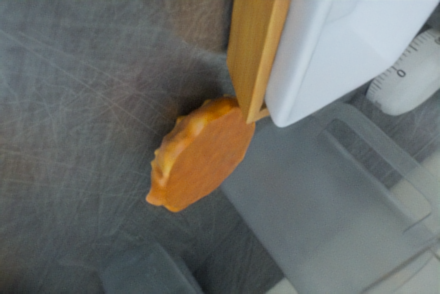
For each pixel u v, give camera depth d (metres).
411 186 0.333
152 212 0.274
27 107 0.131
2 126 0.130
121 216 0.247
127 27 0.130
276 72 0.142
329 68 0.172
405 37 0.172
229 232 0.486
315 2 0.106
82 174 0.183
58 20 0.113
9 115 0.129
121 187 0.217
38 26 0.110
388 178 0.340
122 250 0.297
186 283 0.559
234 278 0.488
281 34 0.130
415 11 0.161
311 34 0.114
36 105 0.132
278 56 0.137
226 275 0.498
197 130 0.164
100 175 0.193
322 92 0.168
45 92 0.130
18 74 0.118
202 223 0.377
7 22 0.104
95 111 0.153
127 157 0.196
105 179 0.199
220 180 0.222
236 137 0.198
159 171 0.172
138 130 0.183
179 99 0.184
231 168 0.223
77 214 0.210
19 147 0.143
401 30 0.170
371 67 0.181
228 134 0.188
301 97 0.163
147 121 0.181
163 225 0.311
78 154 0.169
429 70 0.213
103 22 0.123
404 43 0.175
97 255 0.274
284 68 0.135
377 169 0.347
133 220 0.264
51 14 0.110
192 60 0.166
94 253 0.267
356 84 0.177
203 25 0.153
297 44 0.122
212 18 0.153
